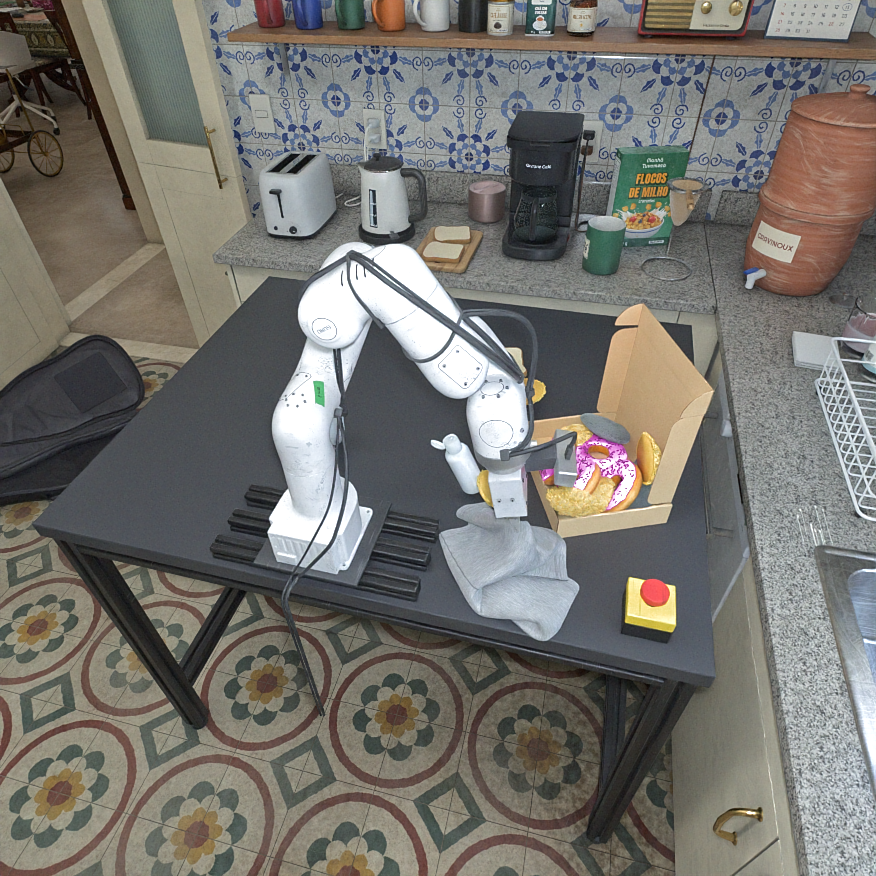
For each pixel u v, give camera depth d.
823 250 1.515
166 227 2.429
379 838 1.513
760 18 1.620
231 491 1.152
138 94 2.110
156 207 2.382
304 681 1.812
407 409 1.318
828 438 1.224
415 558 0.993
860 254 1.794
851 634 0.910
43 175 4.878
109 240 4.066
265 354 1.480
